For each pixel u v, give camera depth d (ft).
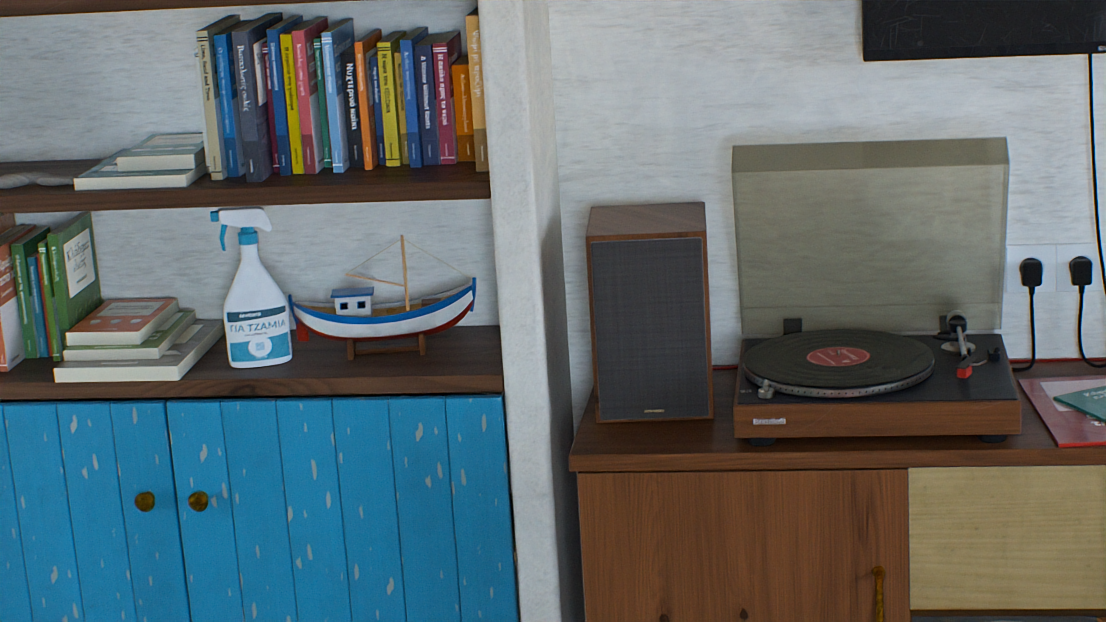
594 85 11.164
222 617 11.245
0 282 11.198
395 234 11.549
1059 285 11.116
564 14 11.075
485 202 11.429
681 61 11.066
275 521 11.039
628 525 10.276
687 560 10.289
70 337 11.173
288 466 10.938
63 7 10.432
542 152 10.686
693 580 10.315
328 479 10.929
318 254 11.640
